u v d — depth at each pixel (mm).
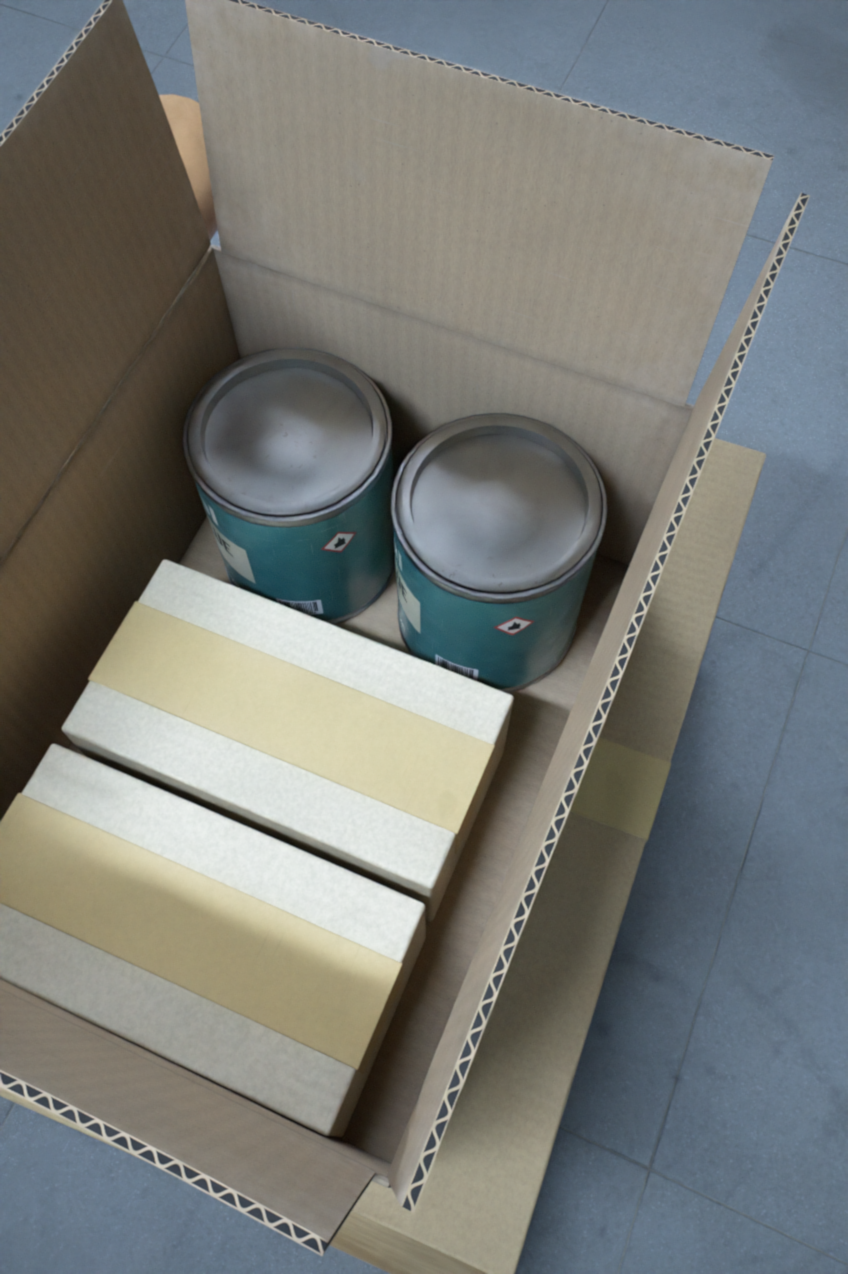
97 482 547
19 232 439
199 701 544
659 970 957
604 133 433
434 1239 526
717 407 364
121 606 623
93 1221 882
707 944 966
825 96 1401
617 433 565
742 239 446
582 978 574
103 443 539
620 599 435
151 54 1449
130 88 475
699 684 1069
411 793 523
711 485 700
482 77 436
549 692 637
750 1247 870
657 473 581
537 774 617
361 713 540
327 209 520
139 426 565
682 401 526
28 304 457
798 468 1171
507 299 519
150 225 516
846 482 1163
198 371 605
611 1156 897
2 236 432
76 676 603
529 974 576
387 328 569
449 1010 564
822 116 1387
